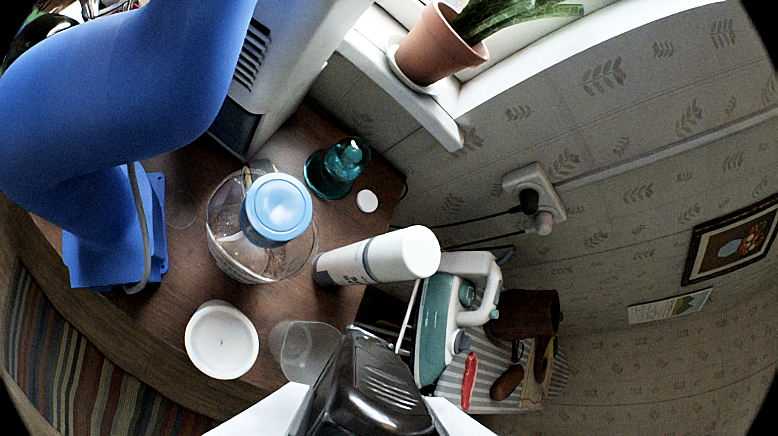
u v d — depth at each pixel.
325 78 0.400
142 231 0.157
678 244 0.371
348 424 0.051
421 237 0.231
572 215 0.472
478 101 0.366
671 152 0.237
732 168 0.154
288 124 0.391
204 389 0.770
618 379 0.789
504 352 0.627
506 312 0.527
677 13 0.084
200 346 0.169
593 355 0.986
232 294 0.288
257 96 0.211
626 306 0.707
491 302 0.407
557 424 0.896
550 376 0.826
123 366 0.557
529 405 0.683
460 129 0.403
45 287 0.342
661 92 0.190
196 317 0.170
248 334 0.197
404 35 0.383
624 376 0.770
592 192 0.401
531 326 0.481
